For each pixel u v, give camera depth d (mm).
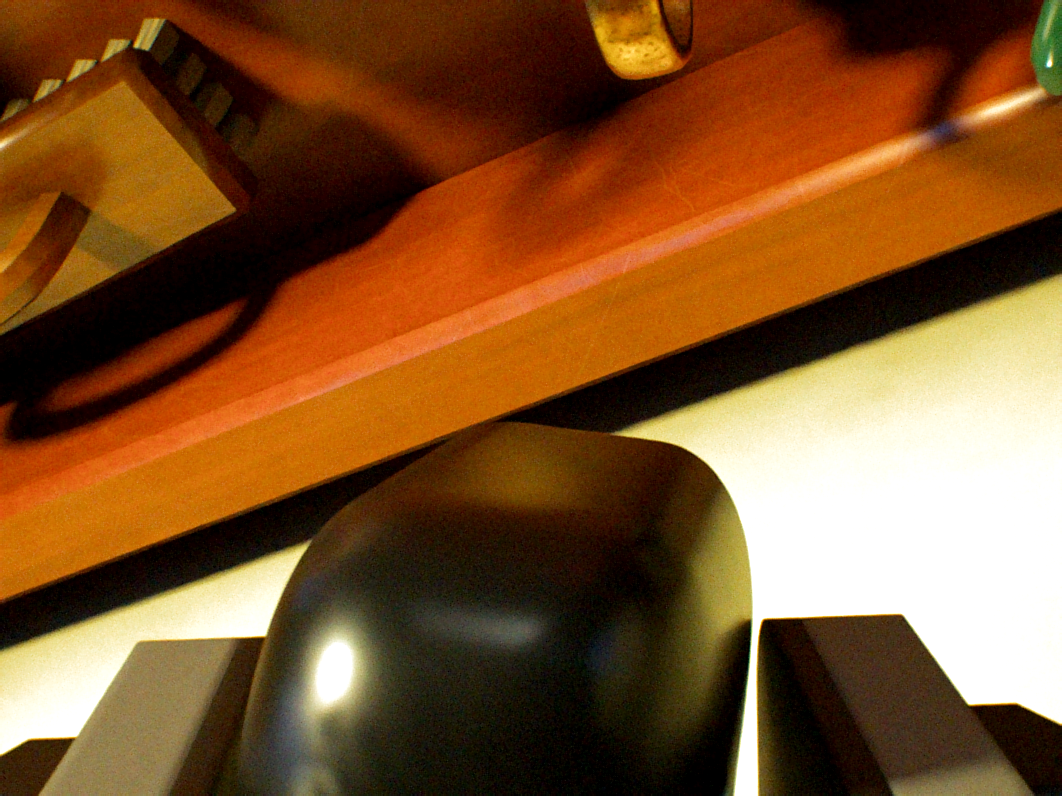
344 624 67
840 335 410
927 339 393
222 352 450
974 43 370
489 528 70
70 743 88
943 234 368
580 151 428
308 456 429
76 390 480
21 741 467
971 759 72
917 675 82
